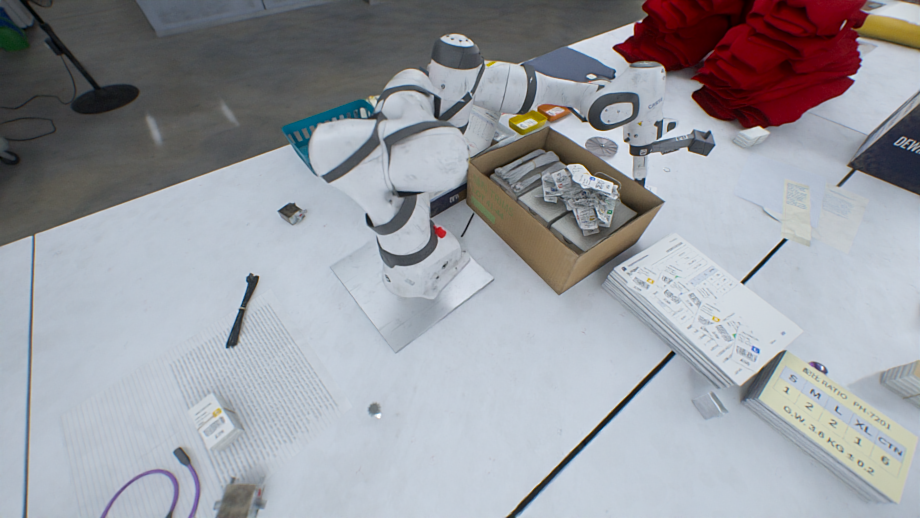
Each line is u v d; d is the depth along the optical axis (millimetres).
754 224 919
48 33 2621
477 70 730
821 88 1247
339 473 565
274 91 3165
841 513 536
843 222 925
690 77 1445
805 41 1022
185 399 636
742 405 634
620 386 654
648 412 626
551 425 612
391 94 580
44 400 634
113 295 773
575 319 742
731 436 602
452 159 493
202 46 3779
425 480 560
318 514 532
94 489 550
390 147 475
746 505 541
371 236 886
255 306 757
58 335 713
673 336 673
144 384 652
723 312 668
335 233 892
